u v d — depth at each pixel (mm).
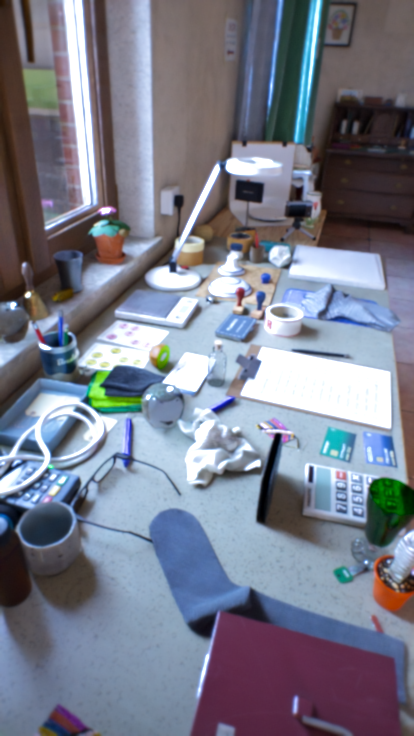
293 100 2298
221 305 1341
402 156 4012
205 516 712
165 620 577
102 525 660
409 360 2588
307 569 643
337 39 4386
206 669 451
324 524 708
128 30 1297
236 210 2333
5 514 646
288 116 2280
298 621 579
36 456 761
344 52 4427
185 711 497
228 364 1078
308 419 919
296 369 1063
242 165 1251
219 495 748
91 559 644
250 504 735
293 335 1200
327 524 708
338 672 453
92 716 490
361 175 4484
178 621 577
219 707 424
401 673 533
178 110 1591
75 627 566
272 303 1366
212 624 571
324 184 4621
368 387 1013
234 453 821
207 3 1671
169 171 1615
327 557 660
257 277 1520
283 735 408
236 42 2112
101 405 908
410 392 2328
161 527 687
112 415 907
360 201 4603
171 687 515
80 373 1024
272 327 1195
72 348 948
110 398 916
